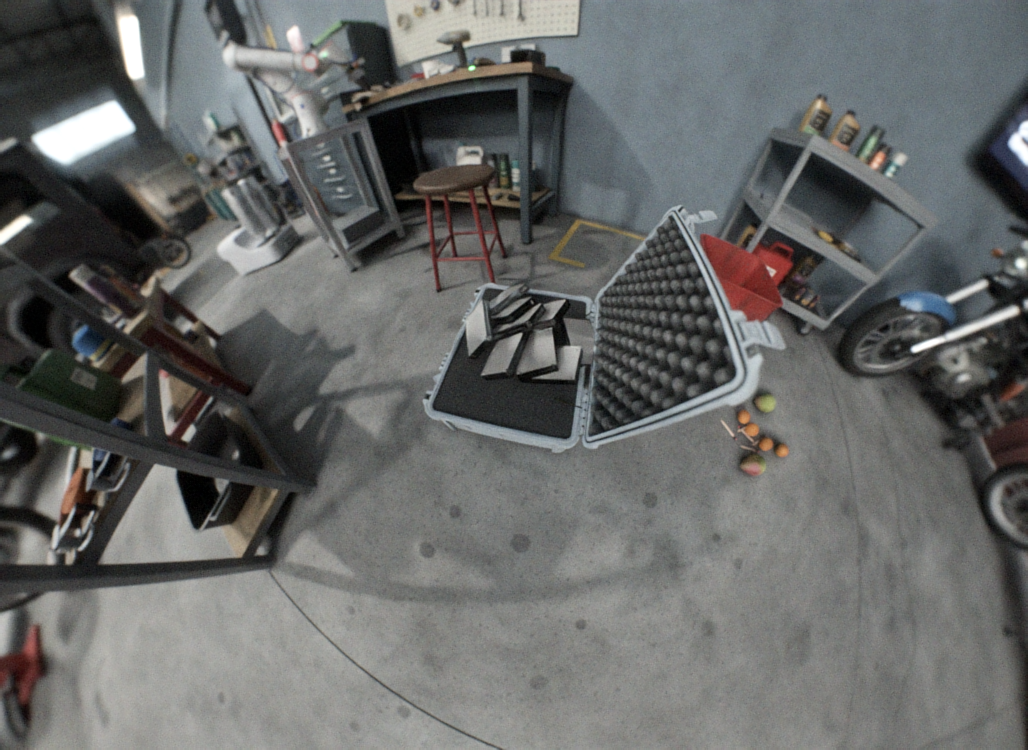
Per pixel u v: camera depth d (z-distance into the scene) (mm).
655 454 671
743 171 861
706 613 379
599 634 379
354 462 617
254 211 1054
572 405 595
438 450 668
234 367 779
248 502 399
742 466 603
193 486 330
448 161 1490
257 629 241
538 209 1252
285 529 449
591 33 620
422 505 570
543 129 1128
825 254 624
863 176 354
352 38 596
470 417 581
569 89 891
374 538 495
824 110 387
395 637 341
